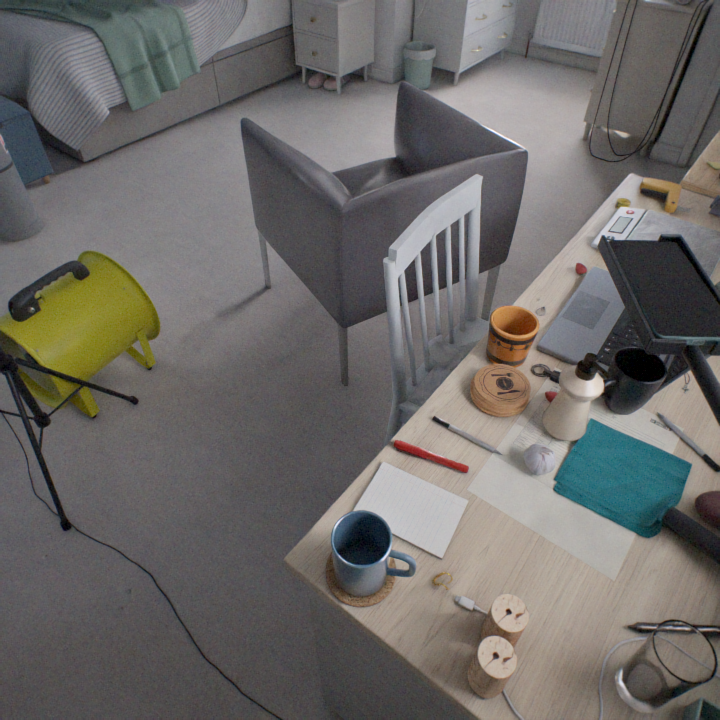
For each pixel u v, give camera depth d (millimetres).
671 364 1028
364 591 753
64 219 2789
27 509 1681
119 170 3141
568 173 3139
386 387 2025
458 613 760
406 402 1387
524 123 3596
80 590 1513
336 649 960
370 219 1572
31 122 2811
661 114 3084
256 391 2009
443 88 4001
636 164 3216
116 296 1844
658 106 3071
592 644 734
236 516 1668
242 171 3139
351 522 768
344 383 2022
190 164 3194
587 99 3873
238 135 3457
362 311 1790
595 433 963
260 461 1803
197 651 1409
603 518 859
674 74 2916
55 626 1449
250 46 3661
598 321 1151
